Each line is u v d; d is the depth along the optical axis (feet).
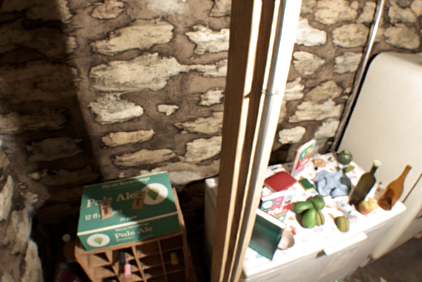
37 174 3.773
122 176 4.404
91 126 3.690
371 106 4.605
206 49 3.533
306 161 4.482
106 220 2.892
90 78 3.270
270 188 4.101
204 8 3.238
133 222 2.888
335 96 4.918
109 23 2.983
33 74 2.943
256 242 3.017
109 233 2.847
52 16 2.661
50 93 3.147
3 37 2.570
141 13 3.031
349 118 5.595
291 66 4.238
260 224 2.802
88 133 3.729
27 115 3.218
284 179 4.271
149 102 3.773
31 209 4.067
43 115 3.271
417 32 4.731
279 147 5.326
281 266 3.067
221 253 2.374
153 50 3.348
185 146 4.516
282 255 3.088
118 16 2.977
